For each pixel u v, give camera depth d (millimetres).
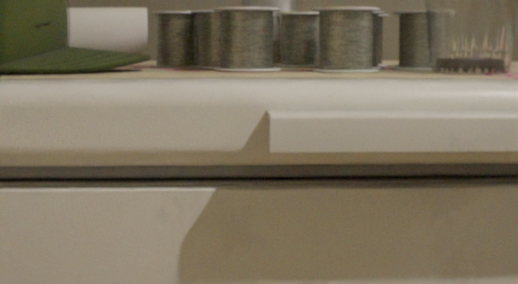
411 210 581
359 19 692
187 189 573
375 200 579
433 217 582
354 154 570
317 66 830
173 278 579
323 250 582
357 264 584
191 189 573
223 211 575
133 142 560
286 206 577
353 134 532
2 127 555
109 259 576
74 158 563
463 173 596
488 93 570
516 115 537
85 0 1257
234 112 561
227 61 717
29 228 570
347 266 584
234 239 578
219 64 770
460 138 536
